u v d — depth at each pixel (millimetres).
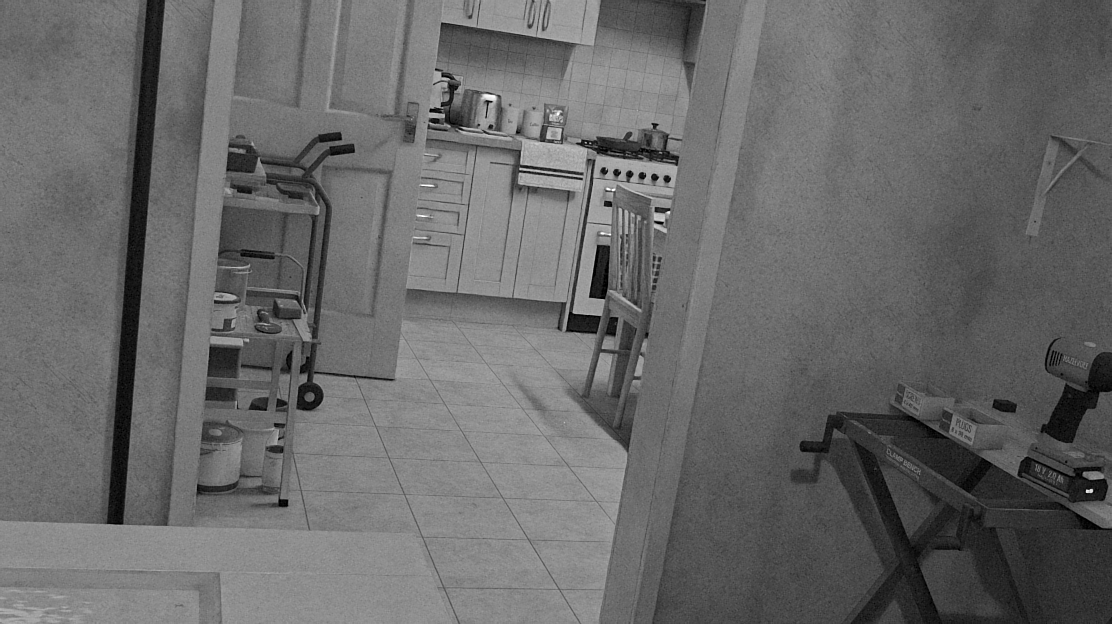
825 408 2439
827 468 2477
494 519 3487
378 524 3325
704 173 2265
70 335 1994
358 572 1193
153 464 2087
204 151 1963
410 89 4447
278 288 4543
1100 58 2413
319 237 4528
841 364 2423
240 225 4461
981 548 2643
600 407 4782
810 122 2271
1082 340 2578
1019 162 2421
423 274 5716
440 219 5672
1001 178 2419
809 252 2339
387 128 4467
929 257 2418
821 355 2405
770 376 2385
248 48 4316
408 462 3840
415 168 4520
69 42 1882
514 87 6186
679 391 2316
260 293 4398
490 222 5743
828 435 2245
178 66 1936
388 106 4454
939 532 2599
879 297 2409
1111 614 2451
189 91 1951
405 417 4283
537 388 4913
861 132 2305
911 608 2630
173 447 2089
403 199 4540
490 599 2979
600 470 4046
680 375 2308
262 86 4356
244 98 4358
